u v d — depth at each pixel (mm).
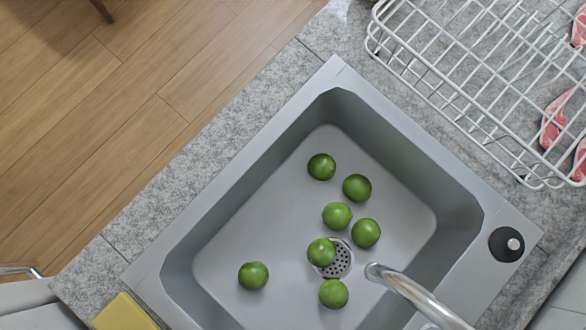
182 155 720
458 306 689
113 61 1648
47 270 1496
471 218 759
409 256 879
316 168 850
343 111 840
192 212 700
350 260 871
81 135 1589
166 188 709
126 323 639
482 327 687
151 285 676
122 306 643
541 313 665
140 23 1681
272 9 1715
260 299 851
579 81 774
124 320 640
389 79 760
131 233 693
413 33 779
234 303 848
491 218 718
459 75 767
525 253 709
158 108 1620
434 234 880
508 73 771
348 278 866
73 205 1541
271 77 752
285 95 747
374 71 762
